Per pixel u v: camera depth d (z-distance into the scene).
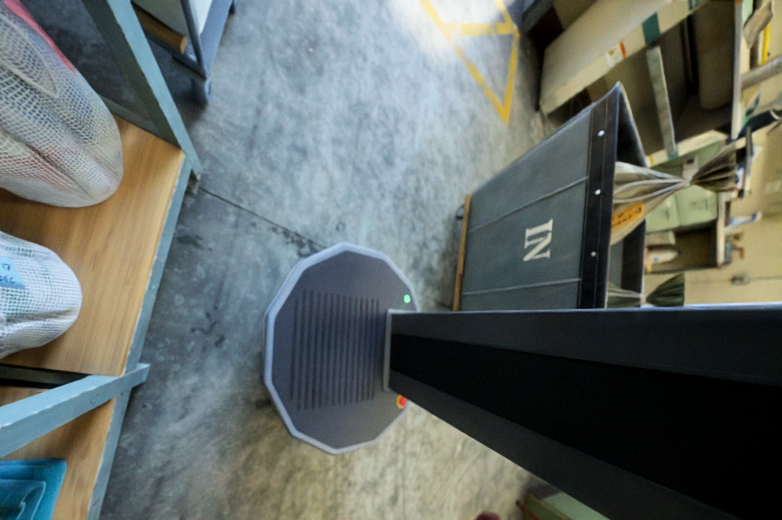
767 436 0.168
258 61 0.740
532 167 0.837
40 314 0.371
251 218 0.742
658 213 2.247
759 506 0.169
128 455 0.597
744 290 2.555
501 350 0.376
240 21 0.709
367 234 0.978
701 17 1.214
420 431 1.173
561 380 0.297
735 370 0.183
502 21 1.498
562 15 1.590
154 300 0.565
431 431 1.217
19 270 0.333
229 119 0.702
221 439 0.711
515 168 0.906
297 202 0.819
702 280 2.846
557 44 1.642
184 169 0.563
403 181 1.076
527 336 0.340
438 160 1.198
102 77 0.554
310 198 0.844
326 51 0.861
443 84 1.207
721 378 0.188
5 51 0.262
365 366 0.690
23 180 0.336
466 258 1.095
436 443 1.240
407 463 1.131
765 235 2.496
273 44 0.762
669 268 3.126
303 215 0.831
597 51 1.382
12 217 0.403
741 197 2.171
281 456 0.809
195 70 0.535
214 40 0.553
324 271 0.616
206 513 0.693
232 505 0.730
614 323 0.253
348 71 0.912
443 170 1.220
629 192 0.676
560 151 0.751
